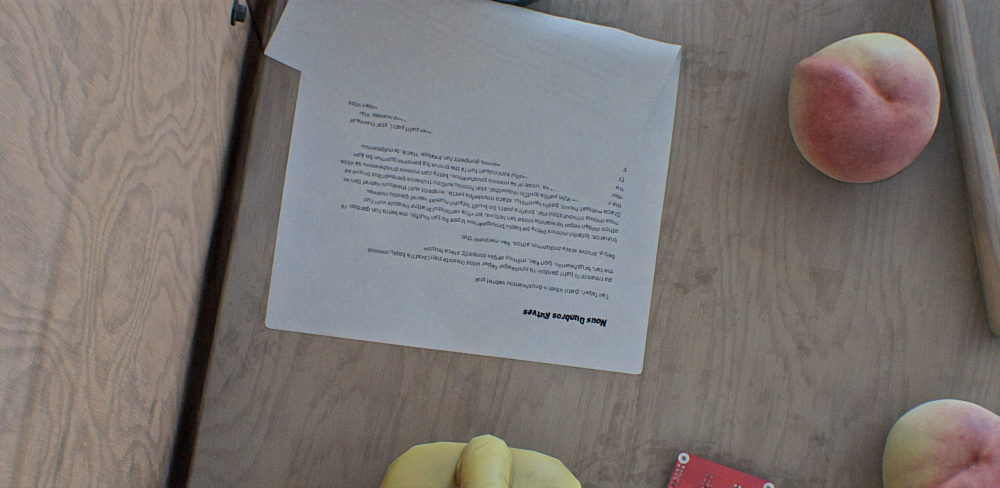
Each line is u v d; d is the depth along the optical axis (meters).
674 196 1.538
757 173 1.541
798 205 1.538
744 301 1.531
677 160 1.541
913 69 1.481
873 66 1.478
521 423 1.521
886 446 1.481
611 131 1.541
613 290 1.530
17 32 0.886
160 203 1.303
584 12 1.552
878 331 1.529
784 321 1.530
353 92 1.543
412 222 1.534
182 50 1.291
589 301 1.529
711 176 1.540
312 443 1.518
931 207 1.539
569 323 1.528
